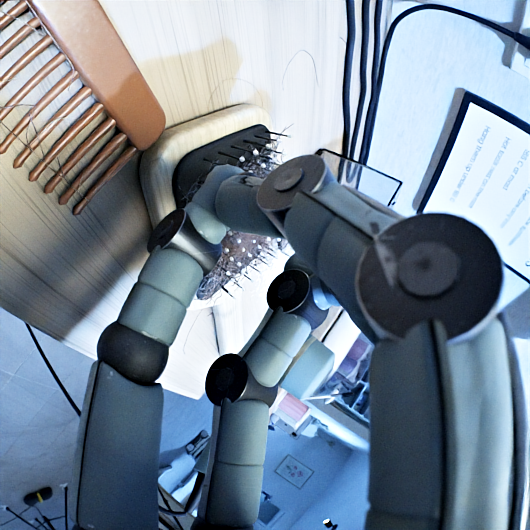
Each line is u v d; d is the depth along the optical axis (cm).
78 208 8.9
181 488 483.9
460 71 21.2
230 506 5.8
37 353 92.6
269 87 14.4
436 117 27.6
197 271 7.5
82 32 5.2
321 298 8.5
